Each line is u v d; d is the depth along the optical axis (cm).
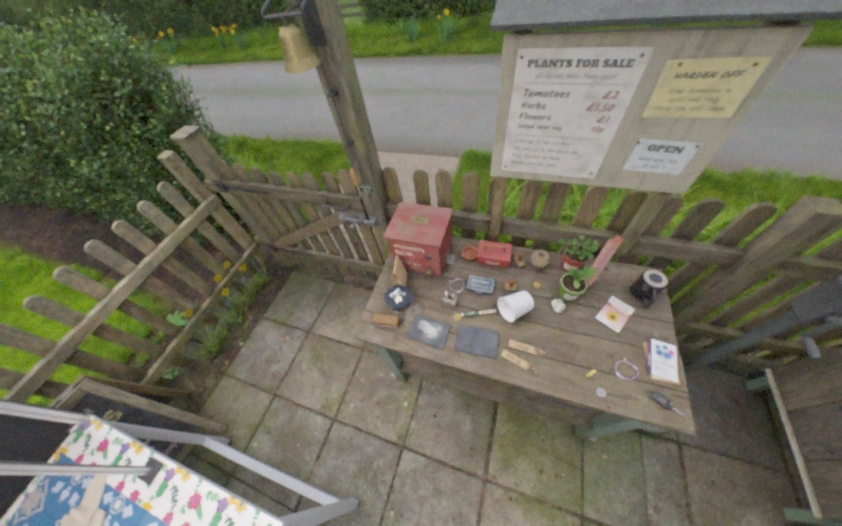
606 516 125.5
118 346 213.1
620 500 128.1
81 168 204.1
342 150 344.6
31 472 61.6
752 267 99.7
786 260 97.4
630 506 126.3
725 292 112.6
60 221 340.6
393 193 140.3
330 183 142.2
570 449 142.5
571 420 128.0
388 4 625.8
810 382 109.3
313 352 193.5
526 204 119.7
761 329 87.9
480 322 108.0
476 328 106.2
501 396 138.1
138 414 133.6
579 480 134.6
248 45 738.9
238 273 220.9
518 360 97.5
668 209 101.0
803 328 123.9
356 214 151.0
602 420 116.9
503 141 91.4
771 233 91.9
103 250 144.0
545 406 132.9
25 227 345.6
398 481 144.0
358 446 155.8
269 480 151.2
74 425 98.0
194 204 245.9
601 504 128.2
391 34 618.4
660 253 112.6
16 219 360.2
